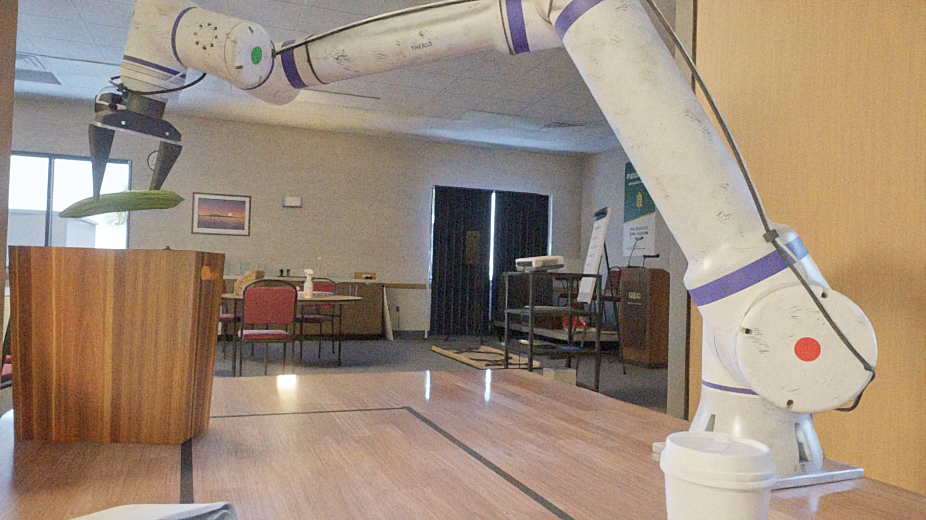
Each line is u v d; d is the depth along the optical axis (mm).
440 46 1088
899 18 1698
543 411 1402
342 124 9494
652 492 883
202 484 861
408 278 10353
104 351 1047
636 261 9908
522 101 7971
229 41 1007
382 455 1024
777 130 1989
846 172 1802
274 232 9633
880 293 1714
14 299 1045
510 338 10557
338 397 1490
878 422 1706
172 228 9144
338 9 5351
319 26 5735
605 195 10783
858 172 1774
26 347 1046
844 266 1798
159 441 1049
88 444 1036
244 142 9496
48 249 1044
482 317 10558
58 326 1046
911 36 1671
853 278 1775
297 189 9757
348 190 10028
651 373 6994
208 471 917
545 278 8846
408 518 763
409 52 1100
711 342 991
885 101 1720
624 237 10224
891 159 1702
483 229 9676
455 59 6501
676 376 2383
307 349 8234
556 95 7668
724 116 2158
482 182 10821
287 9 5382
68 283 1045
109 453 990
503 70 6802
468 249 9682
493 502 825
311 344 8816
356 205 10070
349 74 1143
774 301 784
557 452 1073
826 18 1868
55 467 914
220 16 1033
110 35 6110
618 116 880
